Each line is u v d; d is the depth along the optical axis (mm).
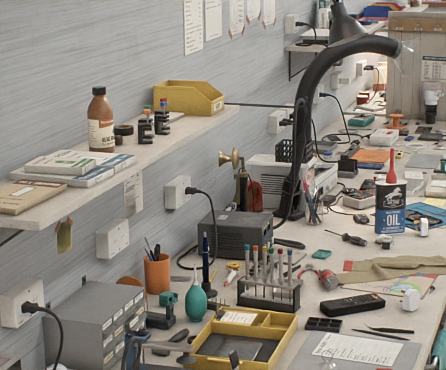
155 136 2400
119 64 2523
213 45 3178
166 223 2909
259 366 2193
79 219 2376
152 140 2332
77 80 2313
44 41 2153
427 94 4722
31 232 2162
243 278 2611
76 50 2297
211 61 3171
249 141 3619
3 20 1990
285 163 3379
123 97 2561
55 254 2274
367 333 2418
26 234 2142
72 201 1867
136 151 2252
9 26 2014
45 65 2165
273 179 3407
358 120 4734
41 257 2213
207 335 2404
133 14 2580
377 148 4299
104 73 2445
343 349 2324
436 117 4843
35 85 2131
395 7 5413
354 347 2333
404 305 2540
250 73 3570
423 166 3974
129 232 2661
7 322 2063
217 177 3311
